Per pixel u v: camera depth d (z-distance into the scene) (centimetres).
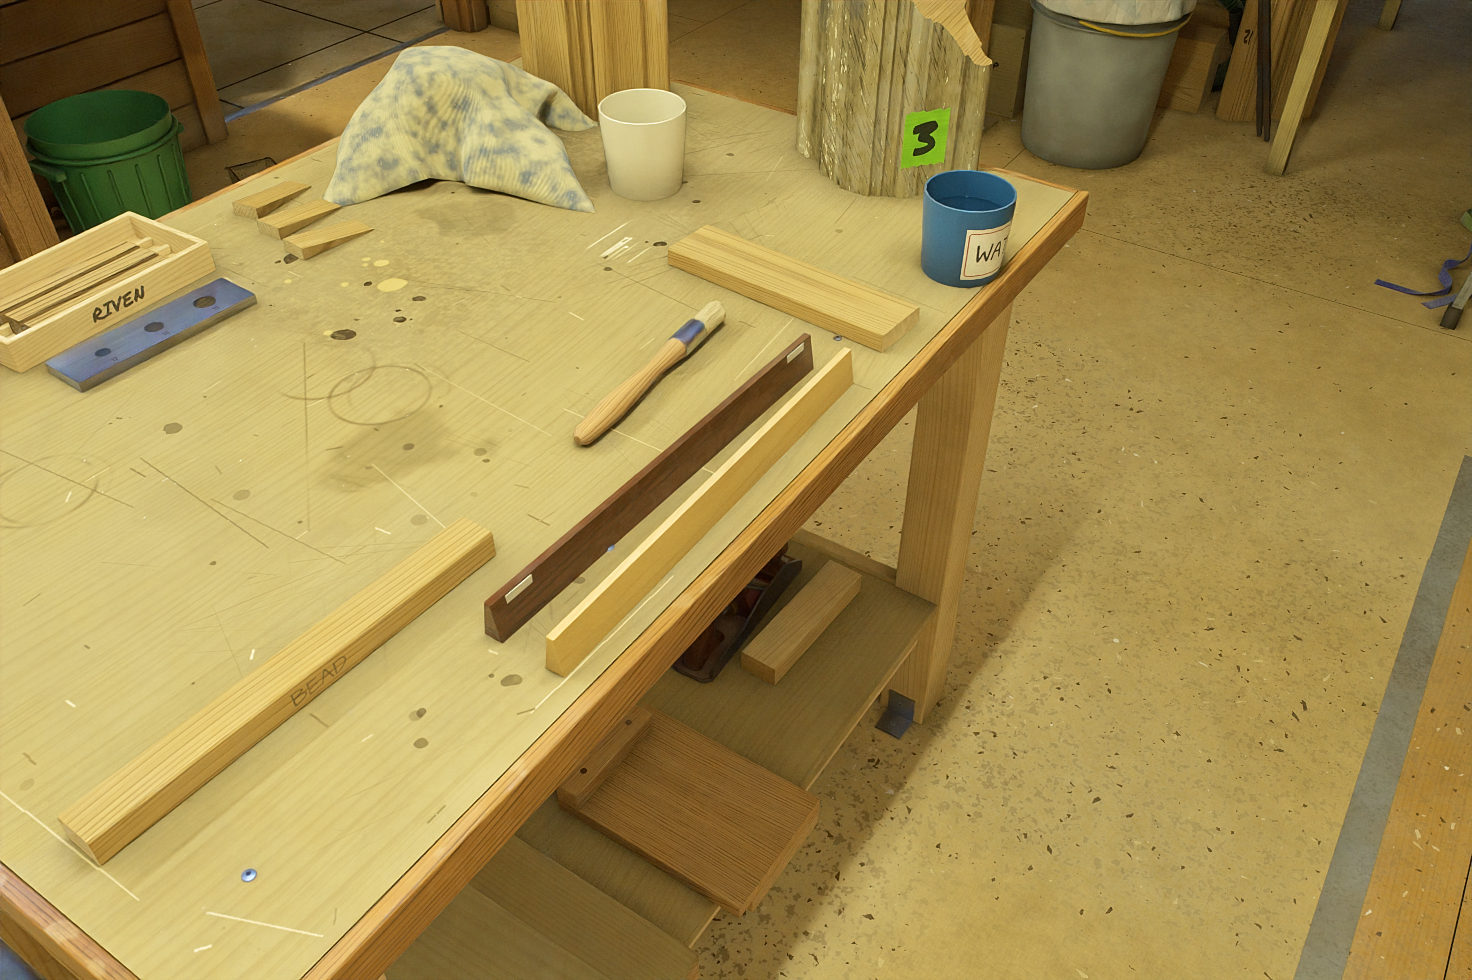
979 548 201.5
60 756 70.6
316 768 70.2
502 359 102.1
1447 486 215.0
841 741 149.8
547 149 123.4
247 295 107.5
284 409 96.4
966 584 195.0
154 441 93.1
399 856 65.8
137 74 293.1
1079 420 228.7
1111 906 151.8
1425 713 175.8
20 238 222.1
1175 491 213.2
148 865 65.3
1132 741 171.4
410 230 118.8
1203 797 164.3
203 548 84.1
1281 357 245.5
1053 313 257.4
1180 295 263.4
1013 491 212.7
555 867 125.6
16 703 73.6
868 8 113.6
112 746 71.2
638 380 96.8
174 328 103.3
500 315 107.3
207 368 100.6
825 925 149.4
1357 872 155.8
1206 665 182.4
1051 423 227.9
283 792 68.9
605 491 89.2
